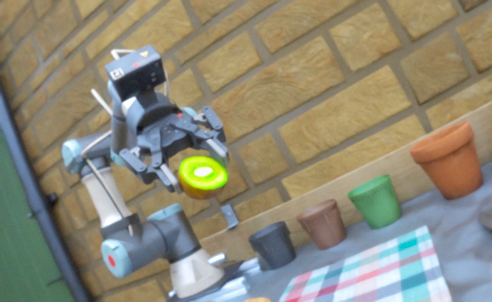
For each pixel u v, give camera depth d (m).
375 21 0.782
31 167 1.218
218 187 0.389
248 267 0.840
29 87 1.243
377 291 0.435
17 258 1.906
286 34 0.864
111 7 1.060
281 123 0.896
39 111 1.231
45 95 1.208
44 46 1.188
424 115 0.767
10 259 1.933
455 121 0.718
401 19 0.759
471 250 0.401
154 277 1.102
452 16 0.715
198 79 0.969
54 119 1.198
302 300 0.529
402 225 0.640
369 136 0.819
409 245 0.524
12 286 1.958
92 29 1.093
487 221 0.431
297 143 0.883
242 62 0.915
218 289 0.717
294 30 0.856
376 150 0.813
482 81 0.708
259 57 0.897
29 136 1.264
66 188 1.213
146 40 1.018
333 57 0.829
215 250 0.972
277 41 0.875
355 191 0.766
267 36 0.882
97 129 1.124
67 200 1.214
